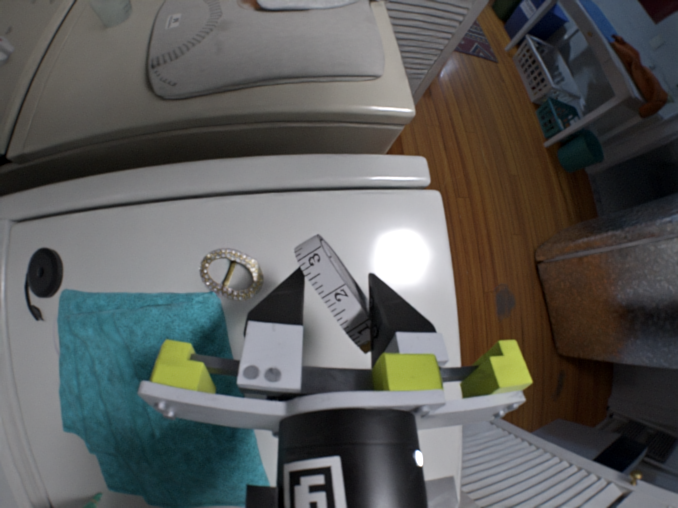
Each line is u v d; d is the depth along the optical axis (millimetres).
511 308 1322
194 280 238
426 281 276
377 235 274
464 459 578
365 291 264
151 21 269
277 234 257
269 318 125
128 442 178
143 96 254
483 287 1308
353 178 281
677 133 873
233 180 259
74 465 176
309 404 85
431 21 725
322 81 290
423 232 284
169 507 181
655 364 699
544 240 1437
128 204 248
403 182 292
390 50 320
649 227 699
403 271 273
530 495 377
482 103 1514
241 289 244
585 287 1064
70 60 240
